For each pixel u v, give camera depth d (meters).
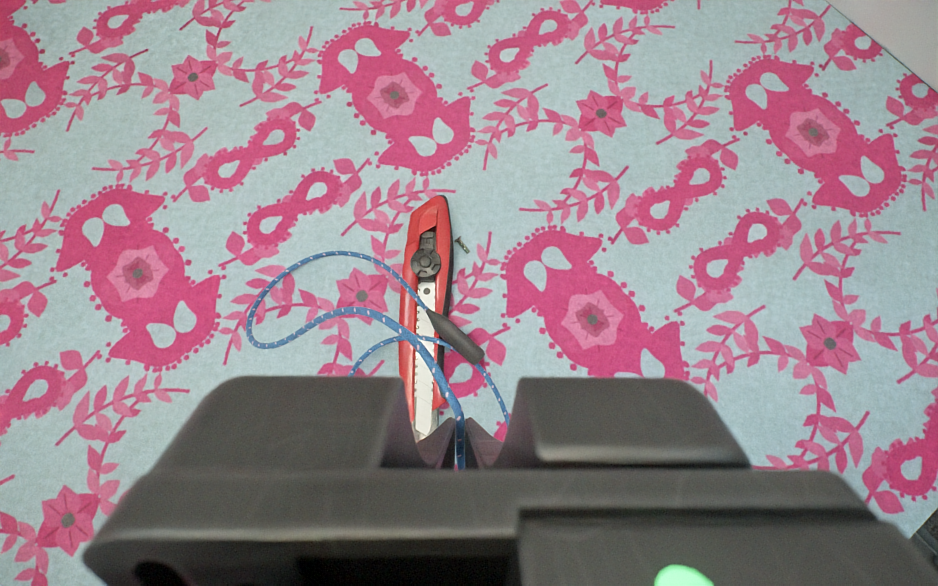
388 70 0.307
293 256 0.277
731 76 0.305
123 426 0.255
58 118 0.300
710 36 0.312
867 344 0.263
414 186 0.288
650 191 0.286
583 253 0.277
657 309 0.269
